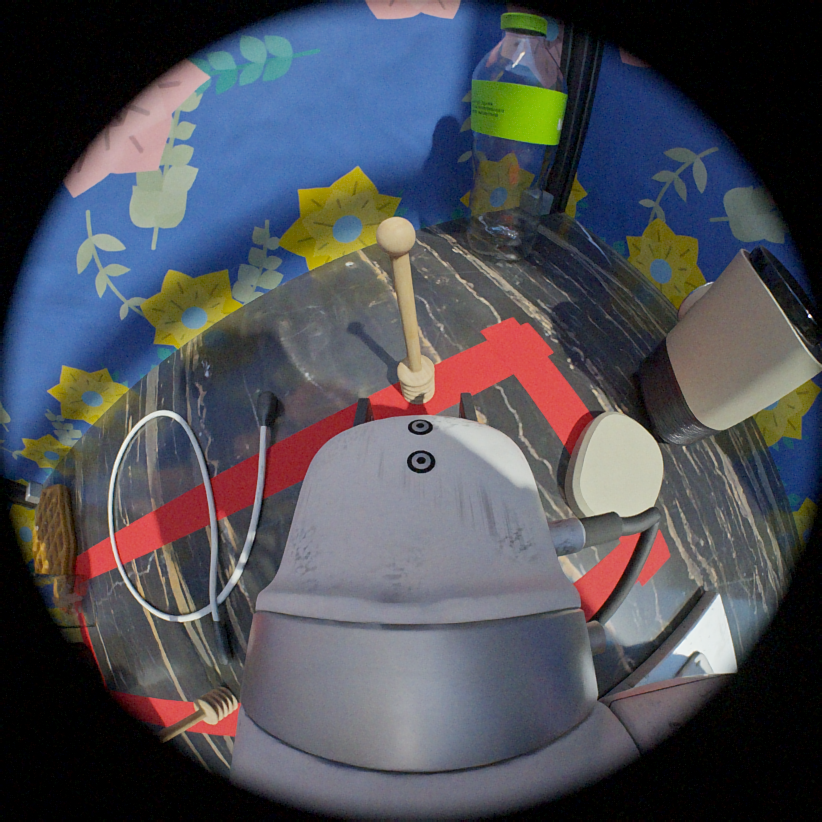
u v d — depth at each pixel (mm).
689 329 97
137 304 149
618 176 164
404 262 81
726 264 113
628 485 120
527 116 93
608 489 121
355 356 184
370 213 208
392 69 96
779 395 52
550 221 248
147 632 102
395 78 104
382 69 95
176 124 67
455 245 229
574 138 161
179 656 98
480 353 177
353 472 63
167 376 198
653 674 68
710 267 130
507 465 66
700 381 92
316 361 185
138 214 98
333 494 60
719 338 76
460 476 59
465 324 188
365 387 173
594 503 119
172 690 82
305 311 207
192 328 206
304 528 57
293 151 130
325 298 211
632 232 192
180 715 71
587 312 188
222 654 98
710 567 97
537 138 106
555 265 213
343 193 180
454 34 74
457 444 66
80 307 108
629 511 114
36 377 100
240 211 149
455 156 183
